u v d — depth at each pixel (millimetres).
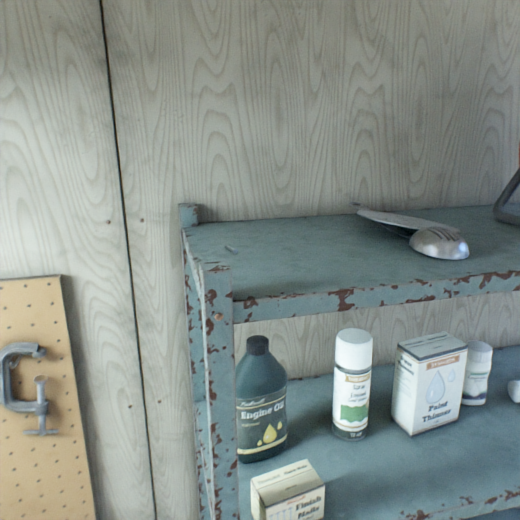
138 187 812
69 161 770
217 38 772
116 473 978
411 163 938
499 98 945
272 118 836
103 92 752
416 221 797
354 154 899
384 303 540
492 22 891
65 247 810
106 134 772
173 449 997
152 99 774
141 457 982
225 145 829
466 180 984
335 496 703
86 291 844
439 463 768
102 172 789
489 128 960
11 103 724
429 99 905
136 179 807
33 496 914
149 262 858
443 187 975
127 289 863
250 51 792
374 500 696
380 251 667
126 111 770
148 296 877
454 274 569
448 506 686
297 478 654
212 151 826
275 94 825
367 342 768
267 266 604
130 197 813
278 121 841
